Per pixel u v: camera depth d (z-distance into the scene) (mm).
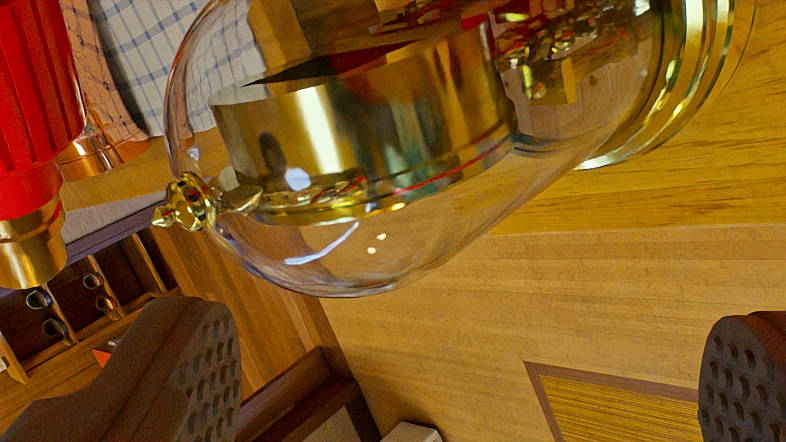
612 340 1557
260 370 3219
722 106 296
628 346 1532
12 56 68
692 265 1329
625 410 1629
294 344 2816
